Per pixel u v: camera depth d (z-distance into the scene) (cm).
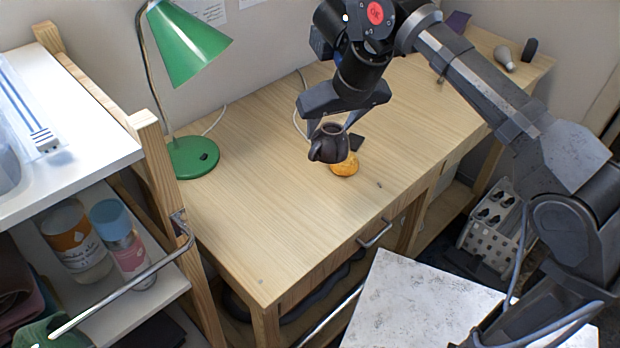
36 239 86.8
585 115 154.0
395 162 102.9
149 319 109.8
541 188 35.6
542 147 35.1
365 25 45.2
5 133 56.2
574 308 40.3
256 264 81.8
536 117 36.7
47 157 53.1
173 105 104.8
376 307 73.2
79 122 58.2
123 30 85.1
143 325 108.6
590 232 33.7
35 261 83.0
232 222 88.8
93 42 82.0
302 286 89.2
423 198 124.4
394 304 73.7
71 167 52.0
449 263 182.5
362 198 94.4
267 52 118.2
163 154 58.3
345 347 68.2
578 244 34.9
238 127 110.9
